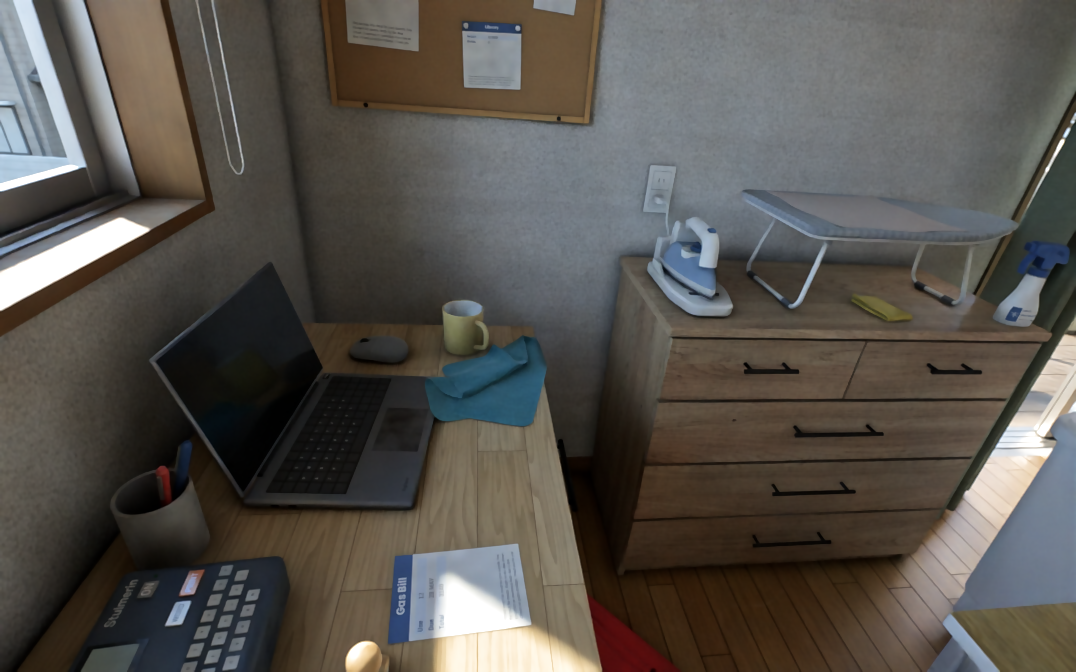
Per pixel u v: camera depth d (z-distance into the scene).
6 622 0.479
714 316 1.085
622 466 1.383
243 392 0.688
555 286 1.436
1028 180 1.448
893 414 1.223
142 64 0.713
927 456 1.306
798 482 1.297
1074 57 1.301
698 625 1.308
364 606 0.556
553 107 1.206
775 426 1.198
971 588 1.335
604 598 1.355
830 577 1.466
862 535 1.429
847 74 1.258
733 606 1.363
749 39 1.196
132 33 0.696
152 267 0.689
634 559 1.366
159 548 0.550
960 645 0.576
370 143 1.208
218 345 0.659
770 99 1.265
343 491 0.676
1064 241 1.250
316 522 0.648
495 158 1.256
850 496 1.345
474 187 1.283
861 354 1.128
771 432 1.205
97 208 0.719
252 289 0.754
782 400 1.173
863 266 1.481
